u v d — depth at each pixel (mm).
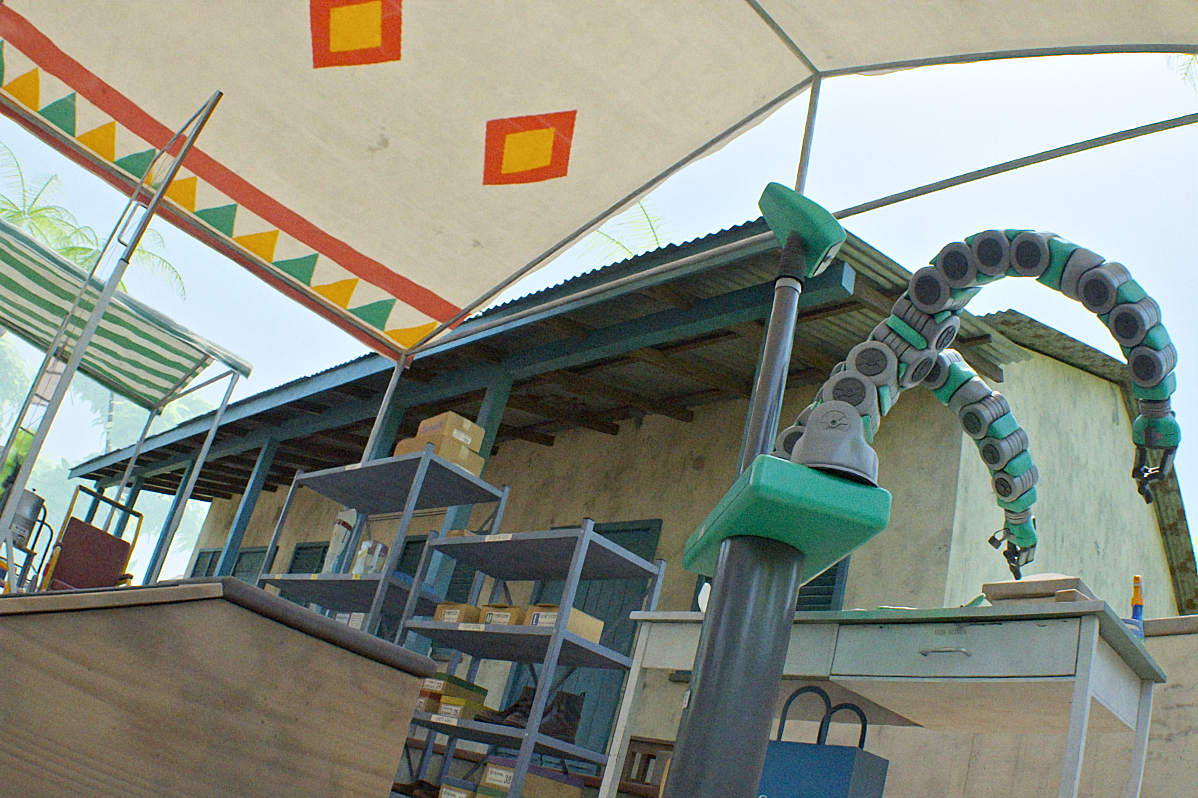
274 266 5275
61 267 5446
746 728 1660
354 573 3966
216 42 3989
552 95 4305
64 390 2062
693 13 3947
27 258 5634
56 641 829
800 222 2132
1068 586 2811
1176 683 2413
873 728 3119
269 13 3860
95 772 826
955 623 1854
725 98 4332
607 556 3278
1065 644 1656
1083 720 1554
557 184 4743
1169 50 2757
